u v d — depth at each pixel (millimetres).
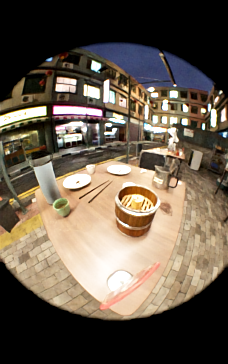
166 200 406
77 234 251
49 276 394
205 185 1935
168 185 477
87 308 200
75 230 264
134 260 184
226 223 723
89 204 384
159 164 1133
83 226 282
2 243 385
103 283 125
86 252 201
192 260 517
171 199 410
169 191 473
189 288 242
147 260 180
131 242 236
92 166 683
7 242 455
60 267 525
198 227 883
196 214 1106
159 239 235
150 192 282
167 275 469
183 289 265
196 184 1996
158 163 1139
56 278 404
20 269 281
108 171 708
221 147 2454
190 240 751
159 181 475
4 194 1296
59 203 324
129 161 3515
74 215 322
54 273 445
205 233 758
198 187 1850
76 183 531
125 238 249
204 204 1274
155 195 259
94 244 227
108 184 527
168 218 308
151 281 123
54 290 277
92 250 209
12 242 508
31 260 457
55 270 477
